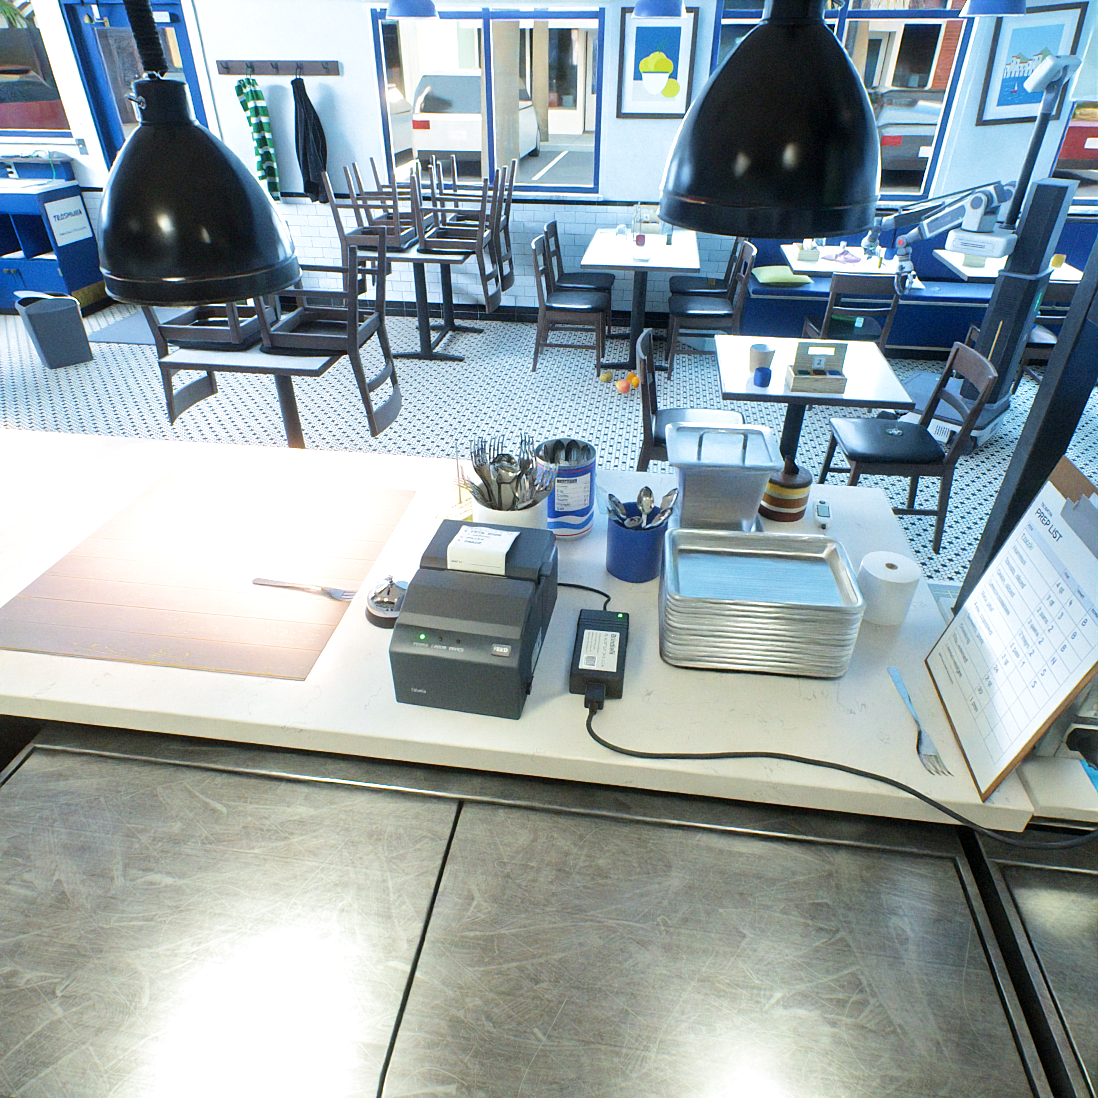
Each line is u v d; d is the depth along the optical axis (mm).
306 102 5238
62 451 1510
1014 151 4910
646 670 979
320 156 5454
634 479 1418
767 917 783
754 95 821
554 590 1064
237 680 961
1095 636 701
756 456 1167
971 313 5024
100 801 901
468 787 919
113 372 5031
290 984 725
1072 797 801
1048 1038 695
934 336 5137
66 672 972
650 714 914
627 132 5160
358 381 3170
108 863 832
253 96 5289
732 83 838
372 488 1384
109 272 1012
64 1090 672
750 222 852
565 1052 676
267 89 5325
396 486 1392
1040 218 3452
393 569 1168
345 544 1226
